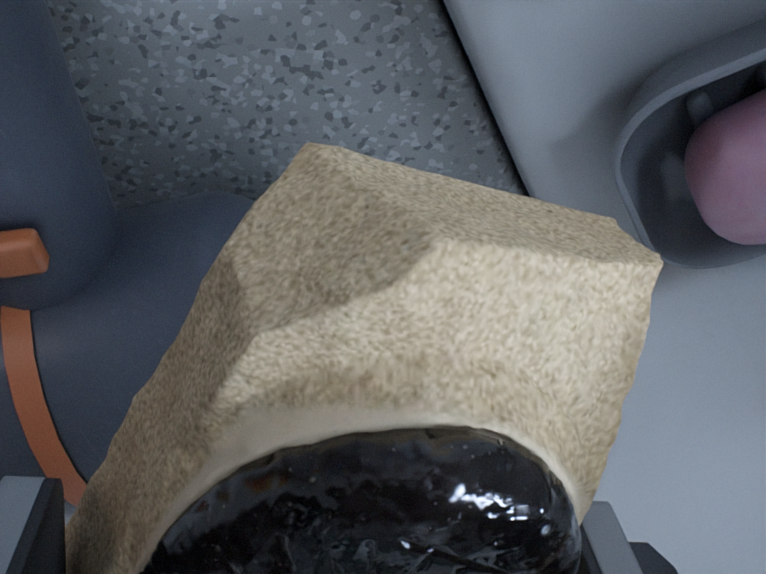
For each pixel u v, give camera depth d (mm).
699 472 294
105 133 286
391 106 289
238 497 99
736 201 262
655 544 287
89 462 265
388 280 94
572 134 287
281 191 109
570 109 280
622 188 274
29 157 234
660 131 281
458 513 92
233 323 103
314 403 99
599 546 126
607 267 105
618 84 275
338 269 98
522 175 305
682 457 298
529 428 98
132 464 122
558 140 289
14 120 227
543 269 99
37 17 222
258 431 102
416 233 96
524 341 100
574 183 303
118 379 256
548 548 96
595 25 258
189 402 108
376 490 92
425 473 91
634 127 257
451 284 95
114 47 264
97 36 261
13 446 263
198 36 264
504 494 92
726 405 301
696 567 280
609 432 108
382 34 269
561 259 101
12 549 116
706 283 326
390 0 261
